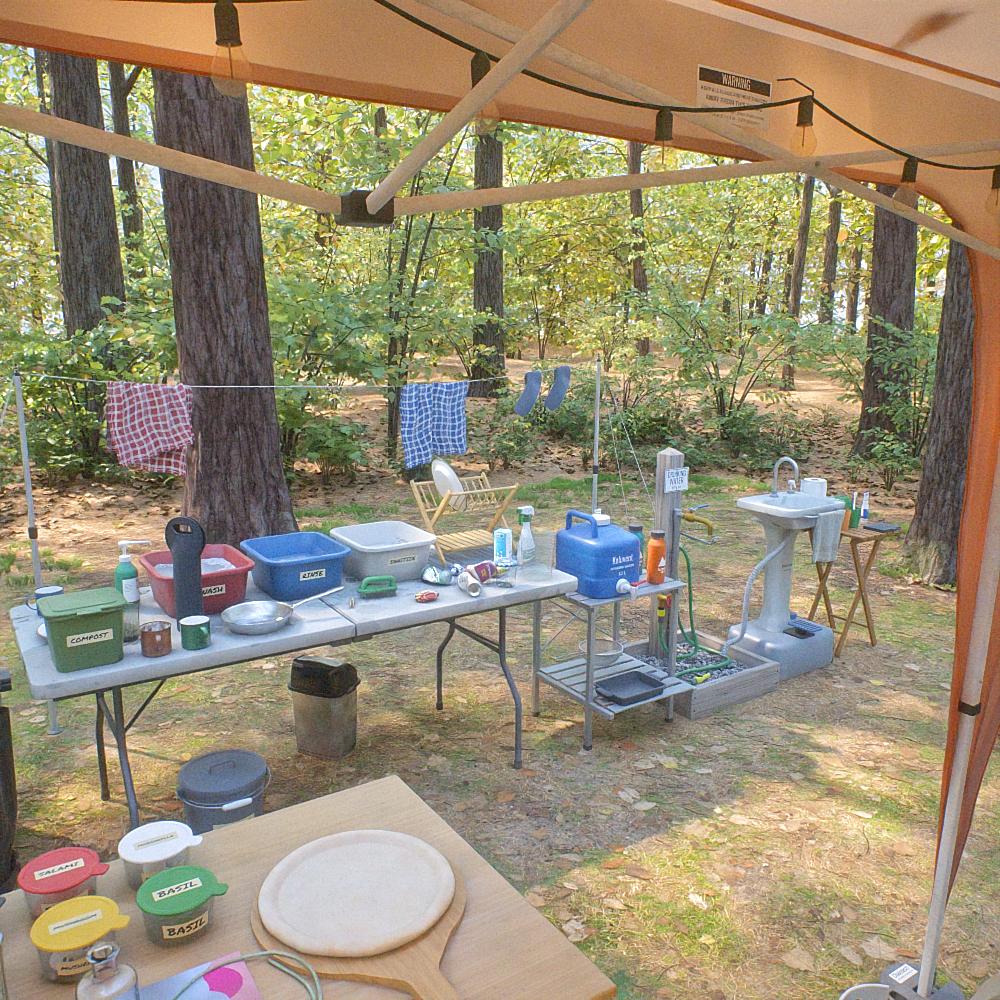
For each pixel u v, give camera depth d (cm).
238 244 541.9
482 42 101.0
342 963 109.5
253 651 253.8
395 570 312.2
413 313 1709.0
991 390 180.4
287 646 259.5
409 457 422.9
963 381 540.8
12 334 799.0
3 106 73.5
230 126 526.1
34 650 246.5
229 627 260.6
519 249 2043.2
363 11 92.9
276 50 88.9
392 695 392.0
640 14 112.7
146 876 122.9
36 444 896.2
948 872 204.2
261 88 3374.4
